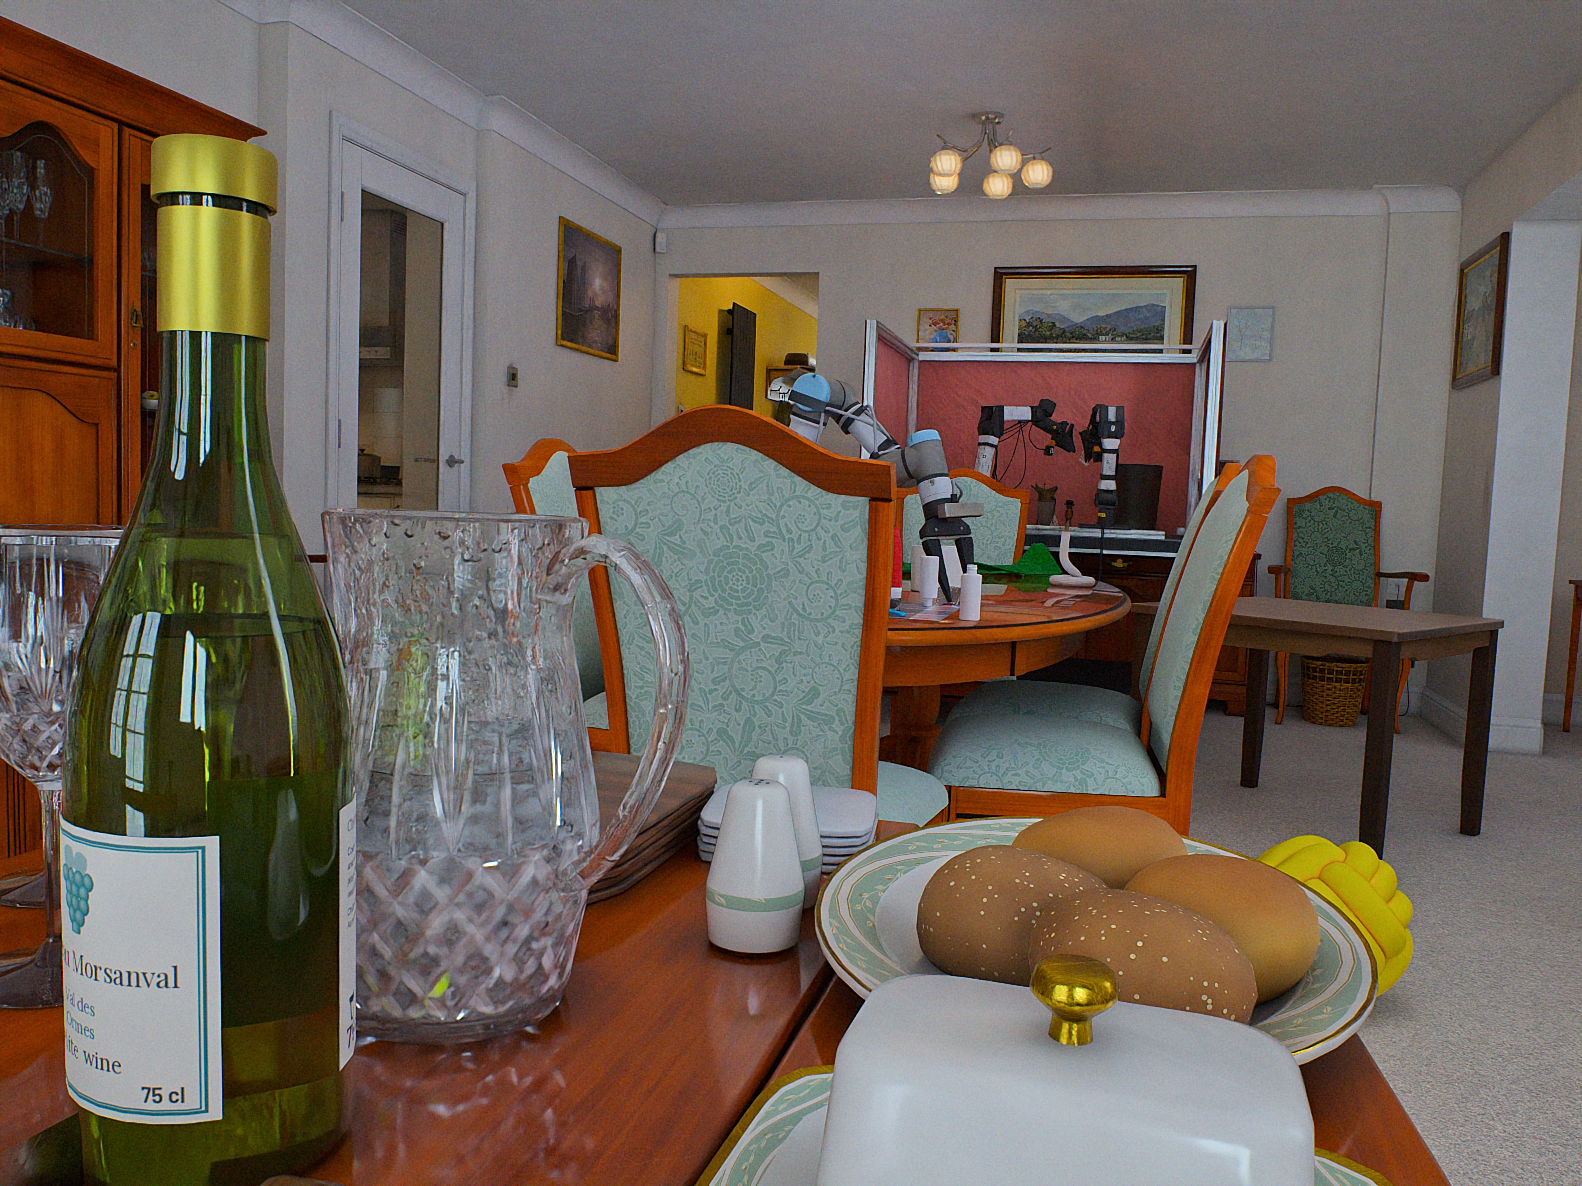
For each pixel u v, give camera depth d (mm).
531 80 4629
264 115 3872
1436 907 2930
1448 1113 1905
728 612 1632
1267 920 465
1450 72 4138
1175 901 478
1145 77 4338
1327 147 5064
